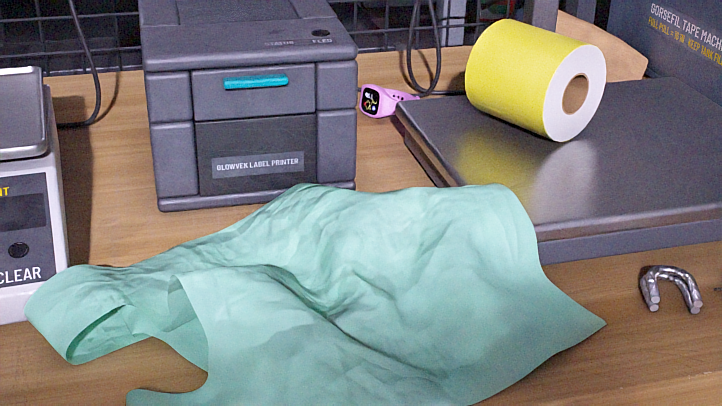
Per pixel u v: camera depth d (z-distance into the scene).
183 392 0.661
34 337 0.714
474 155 0.892
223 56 0.819
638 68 1.218
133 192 0.928
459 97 1.024
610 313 0.758
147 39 0.846
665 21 1.183
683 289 0.780
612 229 0.794
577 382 0.679
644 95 1.040
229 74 0.827
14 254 0.724
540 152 0.901
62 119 1.085
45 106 0.905
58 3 1.534
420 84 1.209
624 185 0.842
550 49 0.878
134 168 0.975
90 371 0.679
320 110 0.872
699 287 0.795
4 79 0.929
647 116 0.986
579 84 0.917
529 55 0.885
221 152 0.863
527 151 0.902
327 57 0.842
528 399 0.661
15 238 0.735
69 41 1.569
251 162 0.875
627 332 0.735
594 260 0.830
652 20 1.211
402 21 4.389
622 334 0.733
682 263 0.829
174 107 0.830
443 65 1.275
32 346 0.704
